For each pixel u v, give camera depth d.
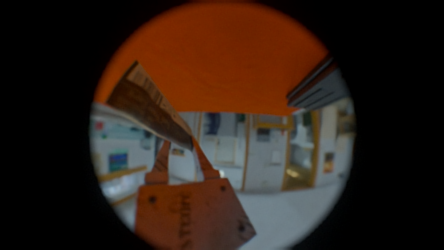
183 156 1.903
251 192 1.590
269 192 1.540
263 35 0.084
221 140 4.206
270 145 1.675
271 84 0.198
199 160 0.117
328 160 1.380
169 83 0.220
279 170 1.587
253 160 1.696
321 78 0.090
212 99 0.328
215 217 0.055
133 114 0.052
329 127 1.371
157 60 0.131
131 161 1.084
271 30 0.073
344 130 1.341
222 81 0.214
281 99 0.262
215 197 0.071
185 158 1.910
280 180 1.556
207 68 0.168
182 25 0.074
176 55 0.127
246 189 1.645
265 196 1.410
